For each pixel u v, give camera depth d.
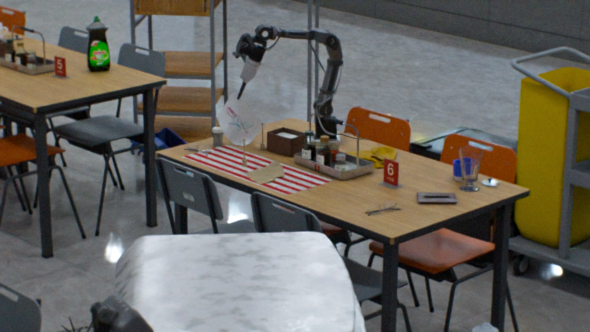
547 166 6.079
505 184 5.195
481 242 5.465
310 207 4.945
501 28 10.578
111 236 6.757
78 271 6.334
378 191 5.113
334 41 5.548
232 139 5.656
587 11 9.964
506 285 5.269
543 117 6.036
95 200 7.252
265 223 4.941
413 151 6.513
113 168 7.759
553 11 10.185
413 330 5.745
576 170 6.016
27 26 11.229
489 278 6.276
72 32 7.419
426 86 9.486
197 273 3.782
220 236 4.049
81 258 6.484
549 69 9.952
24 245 6.638
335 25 11.315
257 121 5.675
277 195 5.066
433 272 5.208
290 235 4.059
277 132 5.605
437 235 5.539
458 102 9.101
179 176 5.220
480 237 6.335
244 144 5.357
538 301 6.034
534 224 6.208
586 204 6.172
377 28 11.214
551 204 6.110
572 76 6.324
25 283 6.198
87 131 6.887
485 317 5.872
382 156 5.459
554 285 6.203
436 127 8.552
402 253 5.355
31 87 6.499
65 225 6.898
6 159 6.445
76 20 11.454
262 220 4.947
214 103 7.958
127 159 7.916
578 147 6.017
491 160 5.465
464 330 5.748
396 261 4.784
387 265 4.779
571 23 10.090
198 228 6.866
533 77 5.983
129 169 7.744
